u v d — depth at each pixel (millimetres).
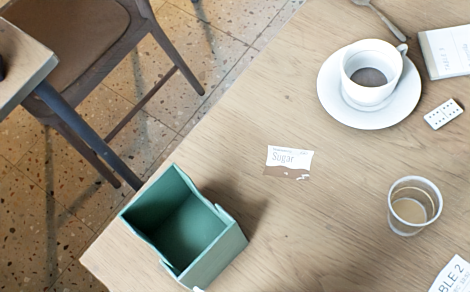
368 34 758
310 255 629
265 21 1735
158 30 1283
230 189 683
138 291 642
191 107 1629
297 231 644
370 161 671
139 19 1230
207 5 1805
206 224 663
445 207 629
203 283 607
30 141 1666
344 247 627
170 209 667
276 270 627
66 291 1426
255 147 705
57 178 1590
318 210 652
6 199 1584
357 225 636
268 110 728
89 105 1693
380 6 777
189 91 1657
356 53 690
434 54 717
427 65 714
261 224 656
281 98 733
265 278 625
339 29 770
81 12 1248
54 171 1602
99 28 1218
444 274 594
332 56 731
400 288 596
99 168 1408
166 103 1650
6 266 1486
